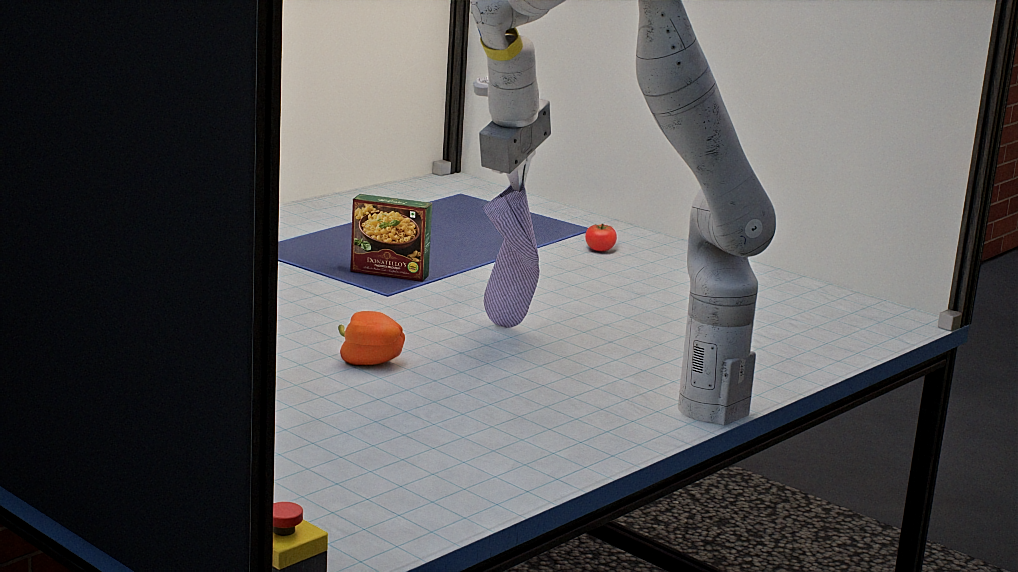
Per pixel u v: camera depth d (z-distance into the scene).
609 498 2.013
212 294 1.520
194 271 1.533
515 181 2.406
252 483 1.548
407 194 3.240
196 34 1.461
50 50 1.633
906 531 2.788
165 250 1.560
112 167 1.596
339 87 3.156
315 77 3.103
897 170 2.716
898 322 2.667
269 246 1.487
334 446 2.055
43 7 1.627
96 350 1.682
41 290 1.736
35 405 1.793
